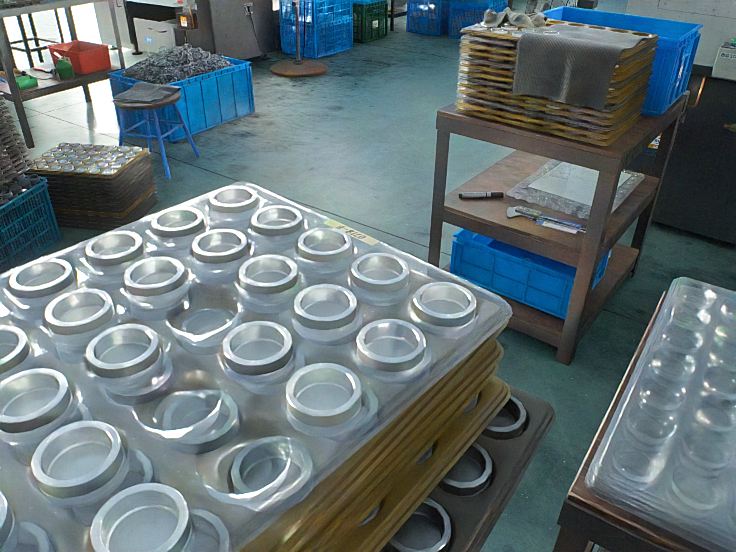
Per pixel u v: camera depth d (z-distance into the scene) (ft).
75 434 0.953
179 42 14.299
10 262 6.550
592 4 6.938
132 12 14.997
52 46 10.792
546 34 4.546
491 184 5.990
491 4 16.767
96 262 1.388
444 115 5.128
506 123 4.878
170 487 0.857
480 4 16.696
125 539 0.825
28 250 6.840
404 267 1.365
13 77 9.356
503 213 5.456
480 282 5.967
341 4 15.338
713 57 6.168
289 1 15.345
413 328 1.178
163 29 14.434
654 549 1.744
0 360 1.074
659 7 6.259
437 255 5.880
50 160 7.477
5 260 6.459
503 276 5.752
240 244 1.438
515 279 5.686
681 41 4.811
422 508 1.168
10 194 6.463
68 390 1.031
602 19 5.803
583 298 5.068
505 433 1.315
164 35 14.510
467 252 5.905
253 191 1.685
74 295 1.258
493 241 6.687
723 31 6.009
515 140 4.817
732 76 5.873
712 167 6.889
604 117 4.402
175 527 0.844
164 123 9.994
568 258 5.006
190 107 10.241
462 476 1.254
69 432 0.945
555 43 4.310
